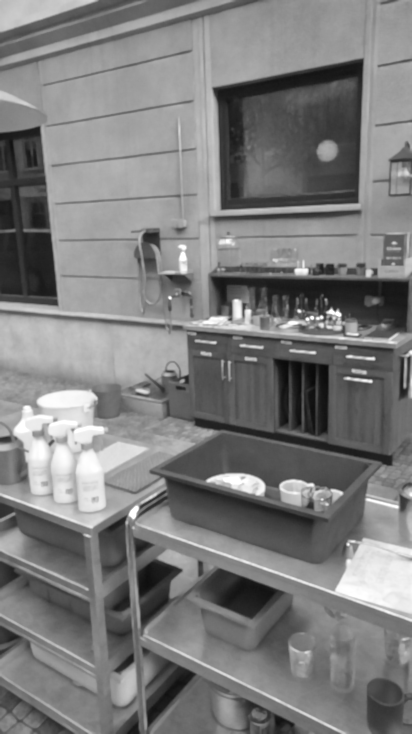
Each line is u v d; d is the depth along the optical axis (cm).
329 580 135.4
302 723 142.7
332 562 142.3
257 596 186.1
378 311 441.9
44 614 205.7
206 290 539.5
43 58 589.6
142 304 586.6
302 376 434.5
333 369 413.5
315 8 430.3
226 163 509.6
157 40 510.7
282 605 174.6
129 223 573.3
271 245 490.7
